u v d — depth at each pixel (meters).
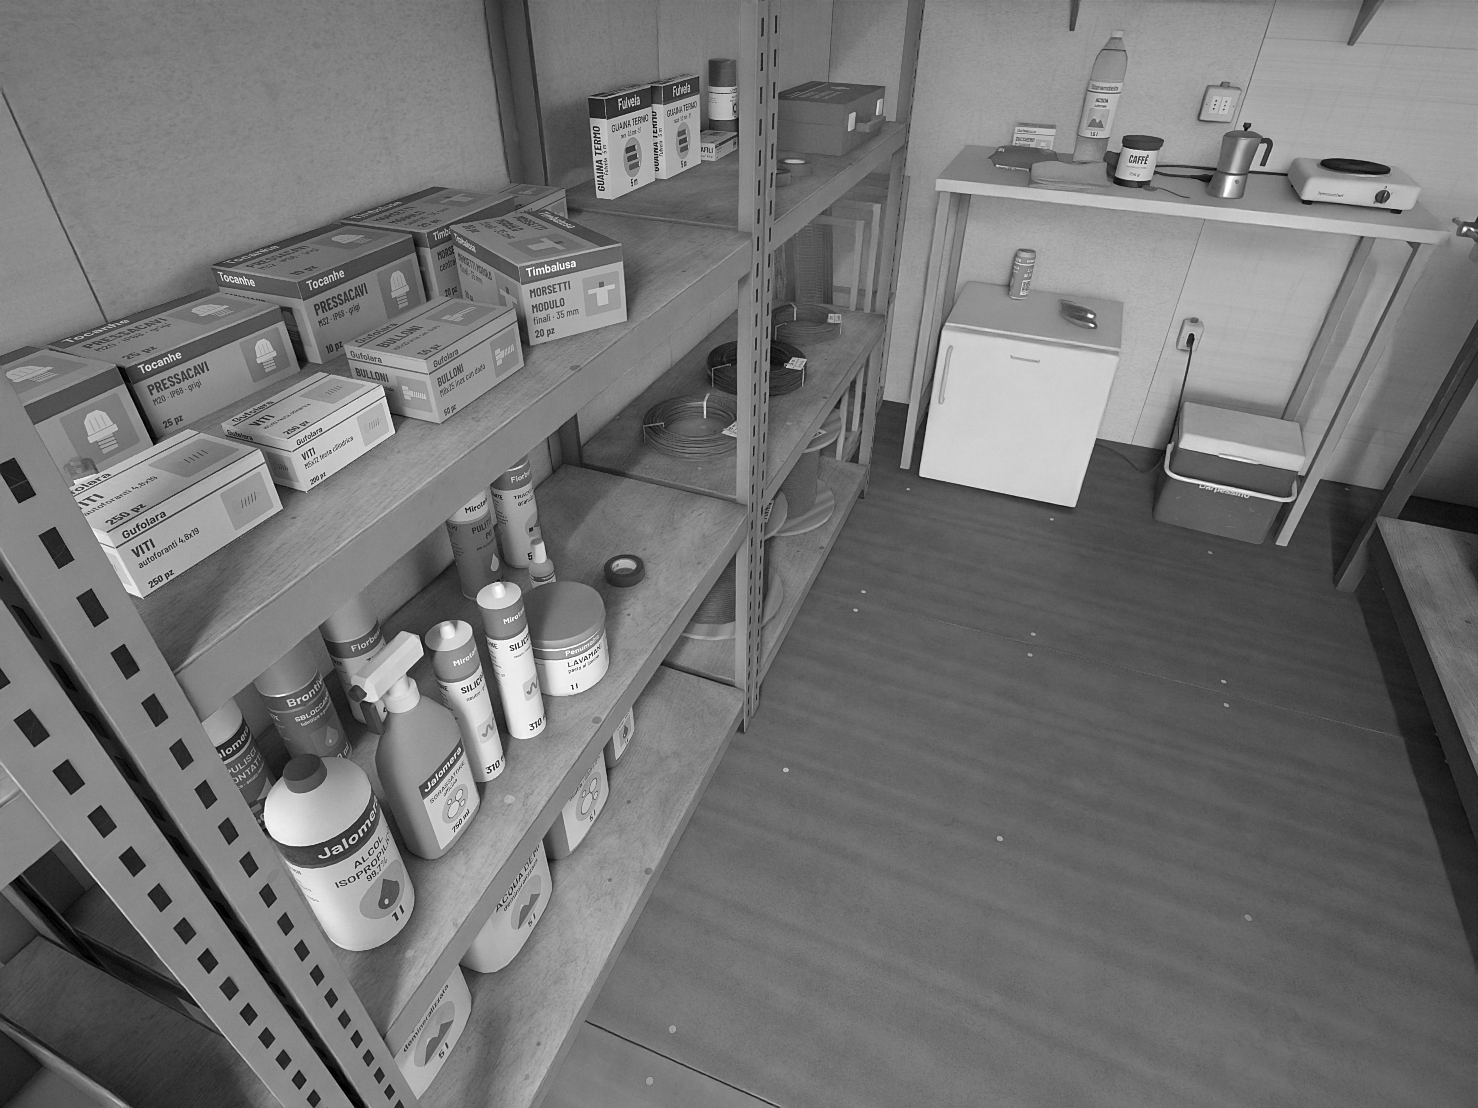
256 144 0.860
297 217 0.927
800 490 2.208
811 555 2.139
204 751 0.496
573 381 0.801
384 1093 0.768
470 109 1.142
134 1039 0.746
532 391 0.765
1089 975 1.372
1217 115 2.204
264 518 0.589
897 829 1.596
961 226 2.616
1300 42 2.099
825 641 2.023
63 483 0.387
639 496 1.489
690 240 1.154
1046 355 2.254
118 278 0.764
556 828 1.367
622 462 1.585
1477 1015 1.322
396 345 0.698
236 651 0.505
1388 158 2.162
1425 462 1.955
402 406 0.714
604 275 0.864
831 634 2.044
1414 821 1.620
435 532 1.282
